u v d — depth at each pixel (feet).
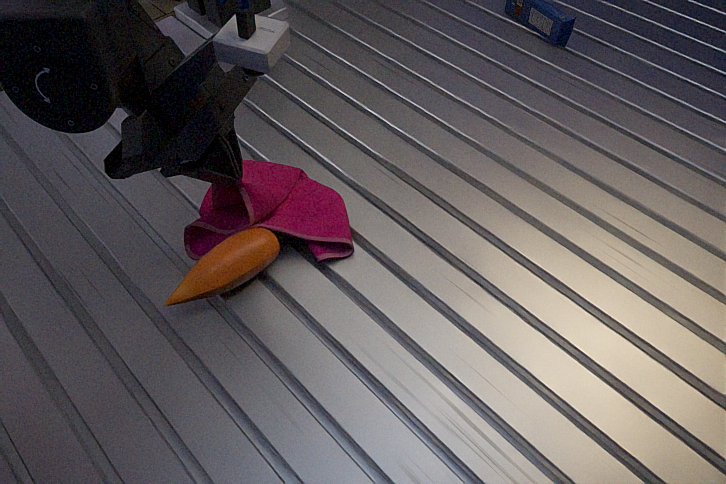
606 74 2.109
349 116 1.966
